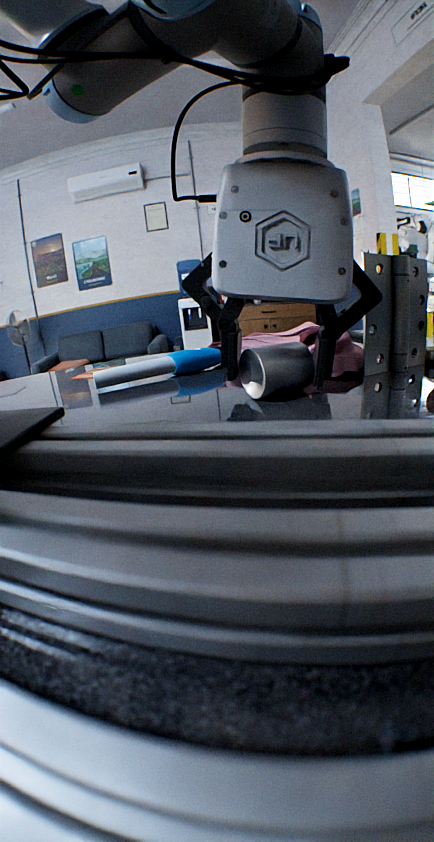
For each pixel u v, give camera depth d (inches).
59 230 125.42
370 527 2.94
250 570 2.69
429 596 2.13
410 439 4.40
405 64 36.53
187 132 109.49
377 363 11.59
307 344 13.99
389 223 72.62
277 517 3.30
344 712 2.26
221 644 2.87
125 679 2.85
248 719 2.37
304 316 131.11
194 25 3.72
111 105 6.70
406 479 4.50
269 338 15.17
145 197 122.44
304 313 130.60
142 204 123.69
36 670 2.89
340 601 2.31
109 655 3.13
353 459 4.35
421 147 112.93
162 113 93.65
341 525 3.04
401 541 2.78
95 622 3.22
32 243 126.47
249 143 6.91
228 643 2.84
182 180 120.09
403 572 2.36
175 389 12.43
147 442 5.36
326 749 1.97
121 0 32.28
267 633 2.78
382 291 10.56
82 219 124.37
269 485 5.05
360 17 35.43
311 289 8.24
